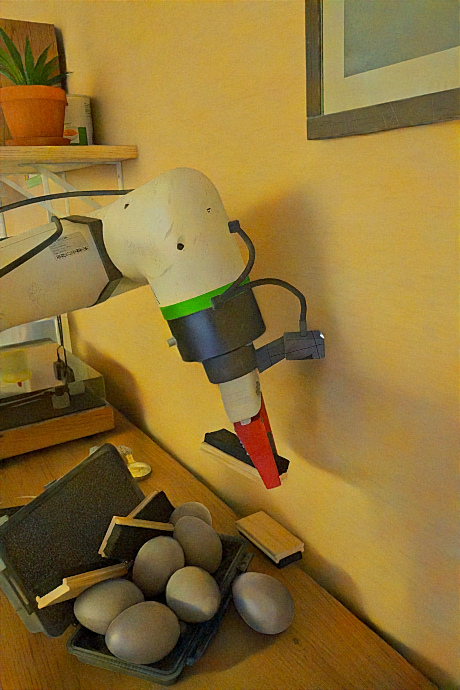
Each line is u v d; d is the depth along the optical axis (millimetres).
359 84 526
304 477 746
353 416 639
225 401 591
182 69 826
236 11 688
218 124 770
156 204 552
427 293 518
